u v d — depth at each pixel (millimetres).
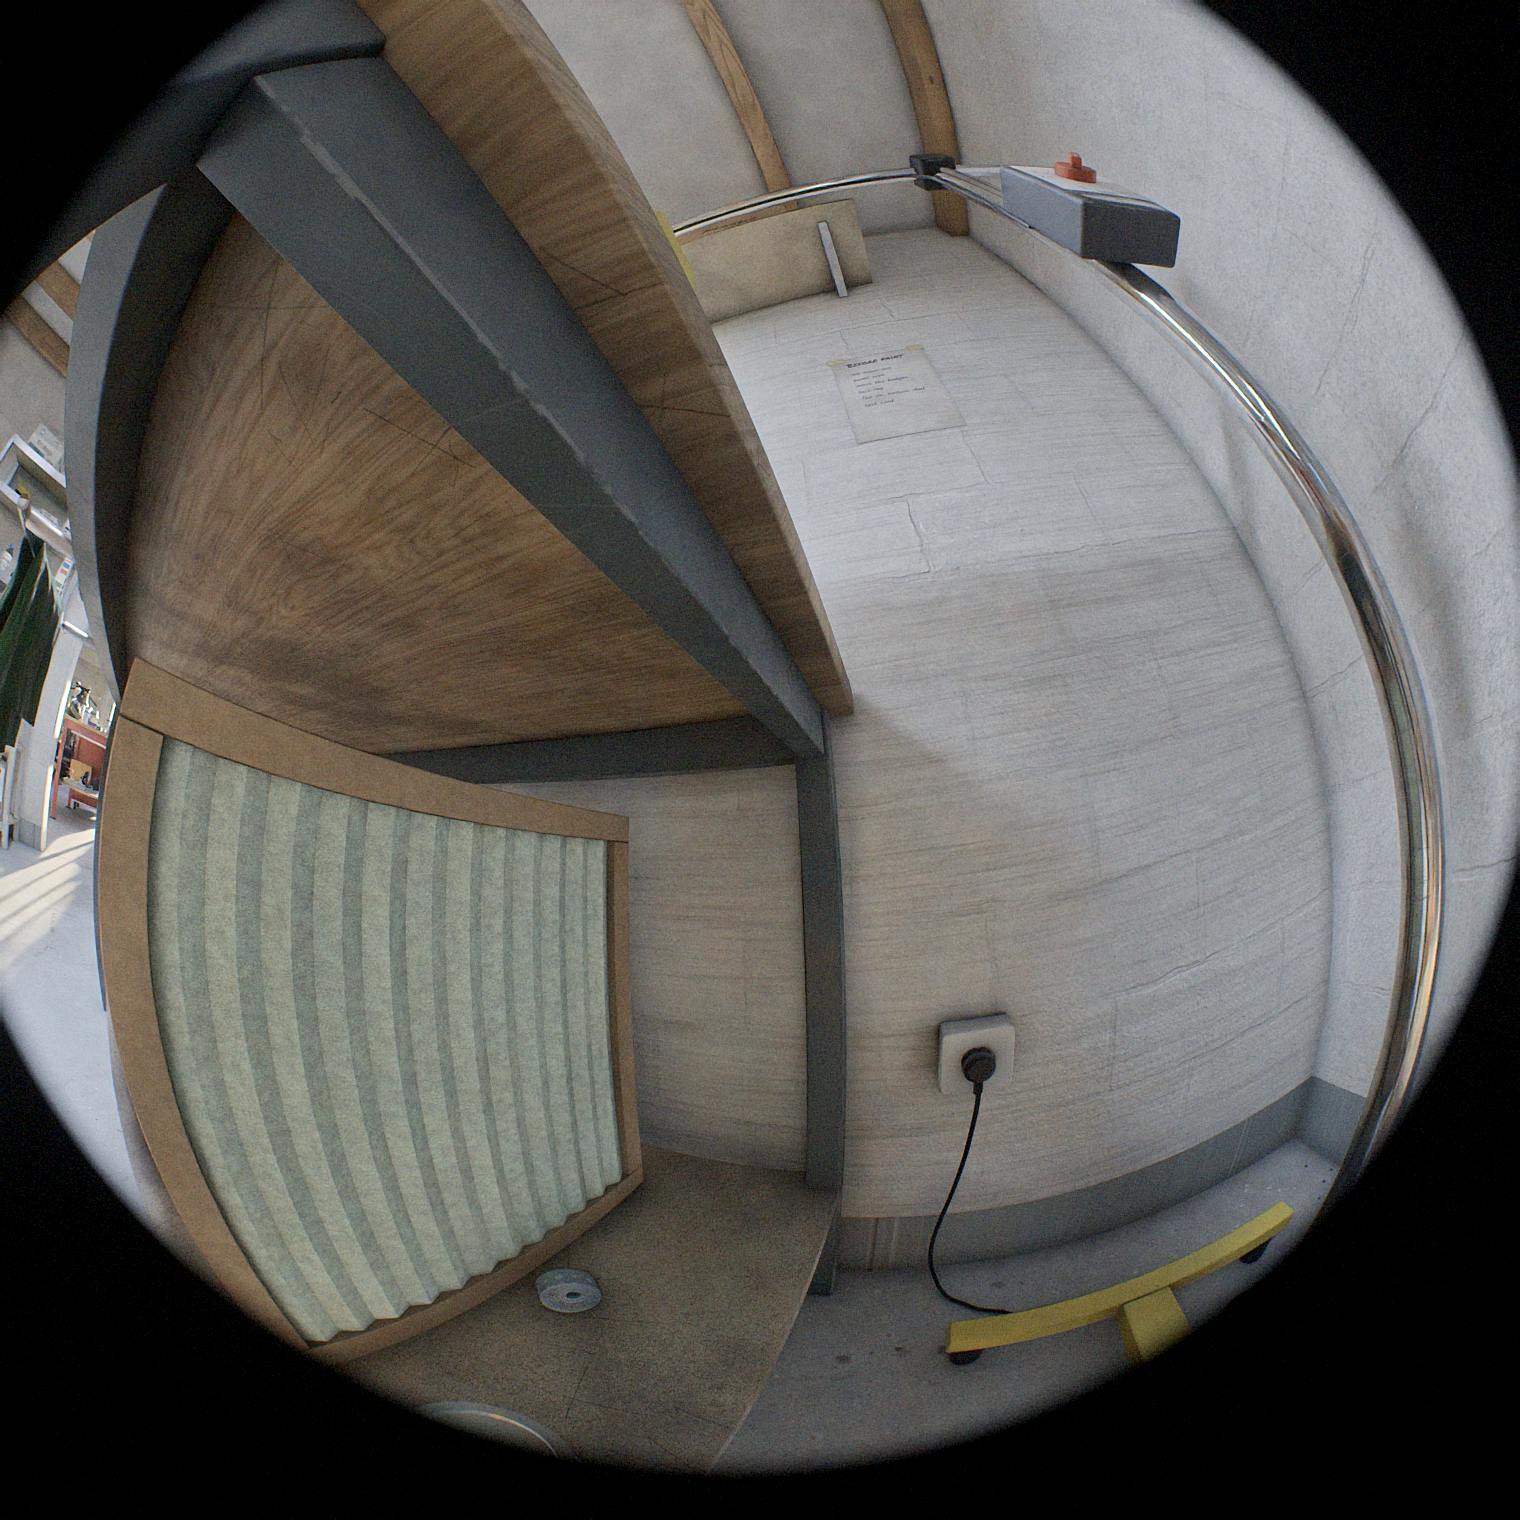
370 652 375
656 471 182
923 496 672
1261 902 270
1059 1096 296
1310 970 173
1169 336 174
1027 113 351
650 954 551
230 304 70
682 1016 502
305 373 119
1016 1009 374
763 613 327
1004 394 694
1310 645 301
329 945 170
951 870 472
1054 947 388
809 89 637
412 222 57
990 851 463
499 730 623
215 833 126
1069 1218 177
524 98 53
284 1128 77
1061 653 512
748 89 597
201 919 101
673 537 190
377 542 234
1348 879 172
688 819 610
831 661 425
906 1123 352
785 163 909
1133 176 258
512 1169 200
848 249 892
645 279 122
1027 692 514
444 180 62
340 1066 136
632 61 523
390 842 235
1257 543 393
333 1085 125
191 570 209
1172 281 345
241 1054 83
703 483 220
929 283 912
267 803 163
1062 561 552
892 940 464
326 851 191
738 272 974
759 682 302
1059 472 600
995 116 445
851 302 965
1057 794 456
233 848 132
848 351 877
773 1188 305
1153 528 508
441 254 68
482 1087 222
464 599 304
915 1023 411
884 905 484
